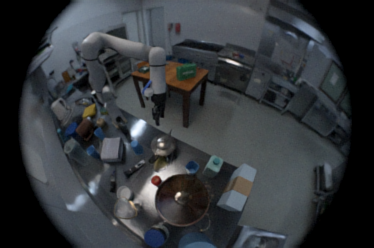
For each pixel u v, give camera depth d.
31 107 0.365
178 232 0.451
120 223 0.425
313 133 1.914
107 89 0.665
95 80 0.480
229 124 2.065
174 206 0.410
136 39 3.502
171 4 2.203
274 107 2.444
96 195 0.524
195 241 0.308
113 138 0.750
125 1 1.899
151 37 3.527
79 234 0.154
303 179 1.263
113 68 2.373
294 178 1.317
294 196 1.117
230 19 1.971
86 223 0.243
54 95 1.237
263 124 2.080
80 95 1.227
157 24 3.246
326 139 1.756
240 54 2.219
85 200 0.403
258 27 1.771
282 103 2.158
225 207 0.495
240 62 2.042
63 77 1.549
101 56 1.902
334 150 1.479
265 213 1.064
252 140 1.845
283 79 1.735
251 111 2.305
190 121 2.093
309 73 1.655
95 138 0.807
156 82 0.476
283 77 1.782
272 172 1.451
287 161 1.539
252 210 1.129
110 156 0.655
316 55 1.238
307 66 1.594
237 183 0.485
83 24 1.411
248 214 1.101
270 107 2.432
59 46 1.184
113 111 0.773
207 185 0.631
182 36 2.911
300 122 2.149
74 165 0.600
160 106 0.550
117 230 0.373
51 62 1.187
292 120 2.182
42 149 0.319
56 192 0.227
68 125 0.882
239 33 2.135
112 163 0.690
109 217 0.426
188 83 1.498
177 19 2.537
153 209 0.531
